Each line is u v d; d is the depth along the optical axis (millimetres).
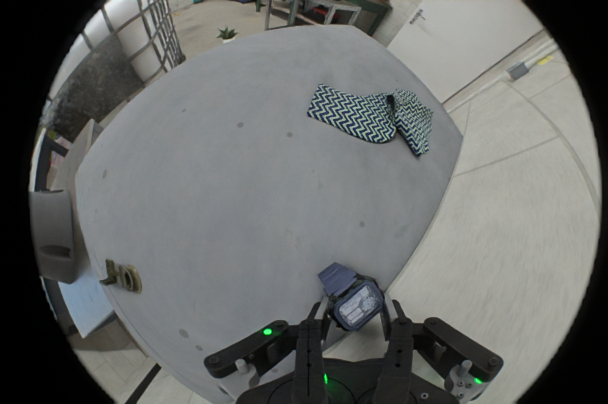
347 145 175
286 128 160
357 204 164
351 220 159
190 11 1170
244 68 163
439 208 200
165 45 462
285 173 151
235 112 149
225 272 120
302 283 136
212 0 1398
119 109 383
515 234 63
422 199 193
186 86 137
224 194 133
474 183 162
